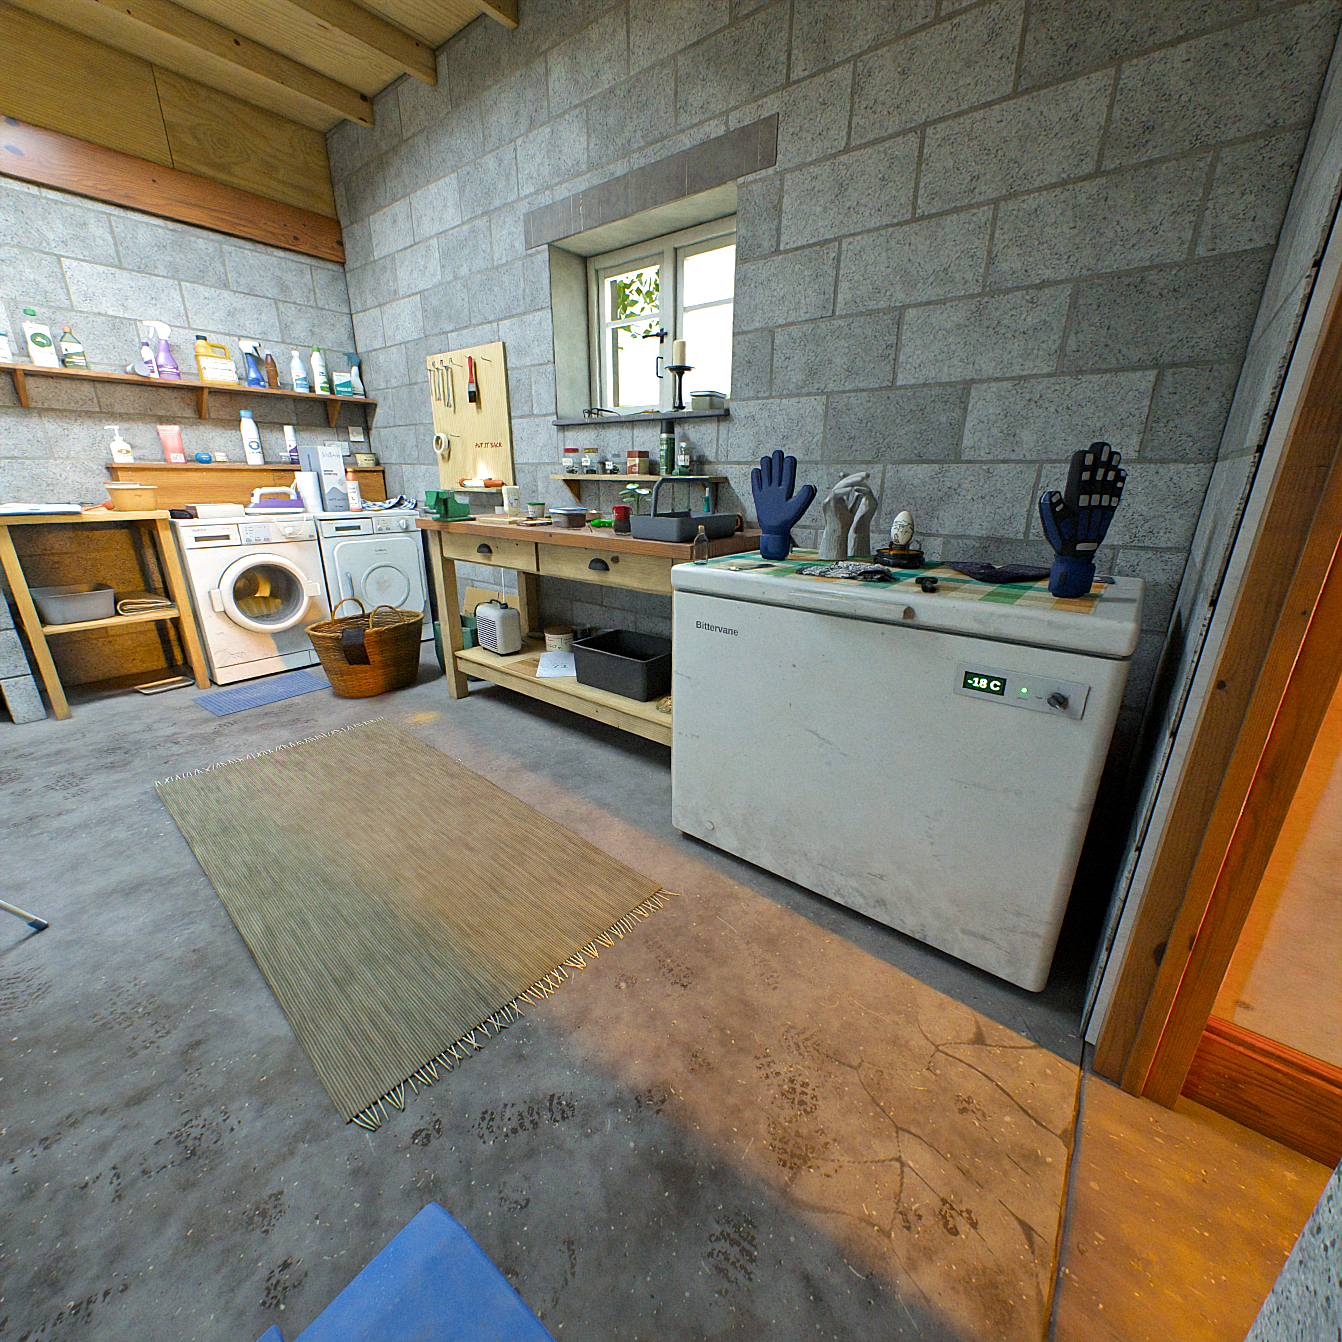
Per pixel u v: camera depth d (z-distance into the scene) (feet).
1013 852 3.964
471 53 8.597
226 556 9.752
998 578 4.426
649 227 7.981
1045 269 5.175
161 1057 3.746
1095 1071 3.701
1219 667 2.869
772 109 6.243
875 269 6.001
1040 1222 2.956
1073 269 5.061
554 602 10.440
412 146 9.867
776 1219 2.957
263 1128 3.347
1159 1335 2.578
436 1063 3.718
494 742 8.124
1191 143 4.474
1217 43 4.282
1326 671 2.647
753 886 5.332
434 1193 3.052
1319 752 2.882
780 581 4.561
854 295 6.181
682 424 7.886
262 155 10.651
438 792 6.799
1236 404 4.273
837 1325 2.593
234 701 9.453
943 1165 3.194
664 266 8.352
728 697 5.157
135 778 7.108
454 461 11.156
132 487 8.841
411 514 12.005
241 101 10.290
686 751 5.633
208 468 10.547
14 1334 2.553
